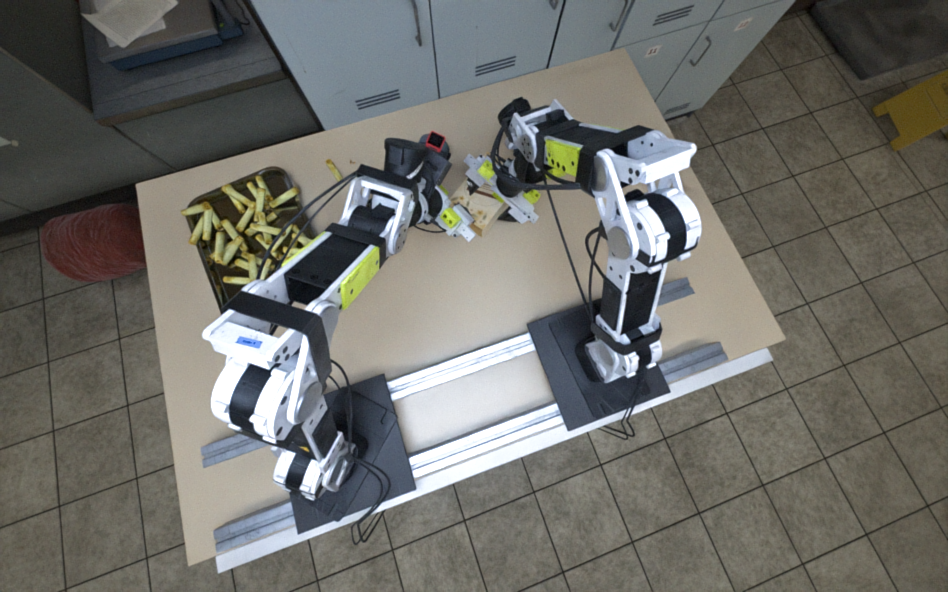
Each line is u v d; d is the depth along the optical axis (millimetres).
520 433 664
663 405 1558
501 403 716
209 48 1377
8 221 1637
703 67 1492
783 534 1443
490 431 665
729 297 775
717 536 1438
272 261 781
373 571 1394
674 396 726
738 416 1551
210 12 1310
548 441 702
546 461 1498
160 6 1311
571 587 1389
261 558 1400
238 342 276
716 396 1570
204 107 1438
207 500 667
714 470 1497
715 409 1557
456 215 600
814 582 1404
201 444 690
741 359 746
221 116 1501
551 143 459
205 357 730
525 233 805
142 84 1333
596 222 814
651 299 477
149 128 1441
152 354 1583
